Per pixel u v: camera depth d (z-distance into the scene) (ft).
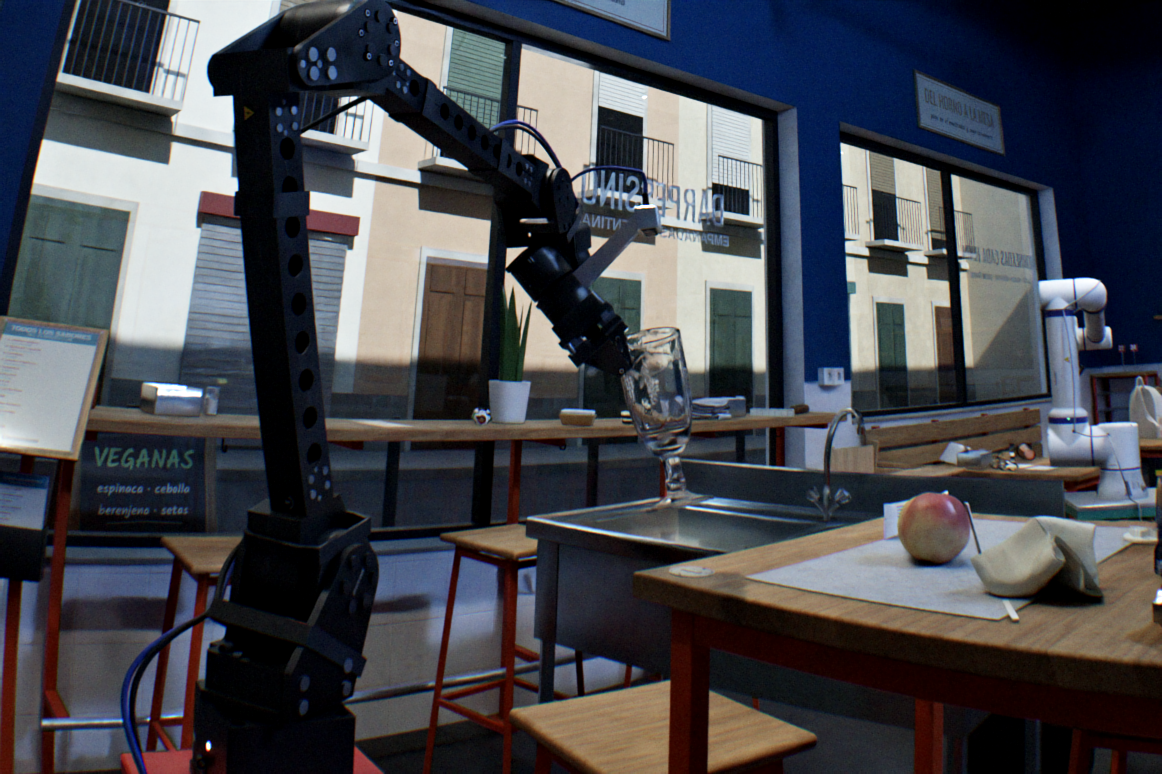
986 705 2.007
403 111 2.505
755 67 15.259
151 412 7.227
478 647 9.055
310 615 1.701
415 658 8.545
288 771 1.528
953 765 4.628
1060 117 24.261
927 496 2.961
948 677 2.105
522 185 3.080
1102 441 10.337
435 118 2.578
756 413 12.168
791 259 14.881
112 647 6.688
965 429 16.552
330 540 1.820
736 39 15.107
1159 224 22.324
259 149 1.909
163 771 1.595
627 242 3.252
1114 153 23.813
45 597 6.471
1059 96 24.604
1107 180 23.745
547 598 6.872
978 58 21.464
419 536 9.447
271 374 1.873
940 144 19.017
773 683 5.500
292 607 1.769
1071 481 11.927
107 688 6.523
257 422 7.565
